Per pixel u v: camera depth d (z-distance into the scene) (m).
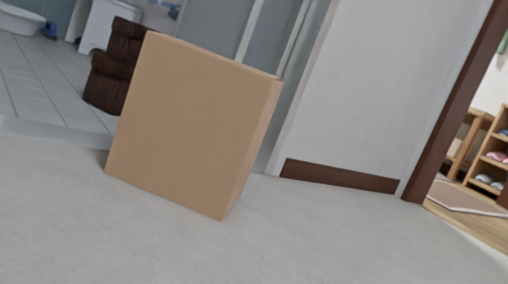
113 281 0.485
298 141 1.193
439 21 1.328
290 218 0.904
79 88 1.347
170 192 0.759
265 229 0.796
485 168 2.643
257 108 0.709
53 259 0.483
